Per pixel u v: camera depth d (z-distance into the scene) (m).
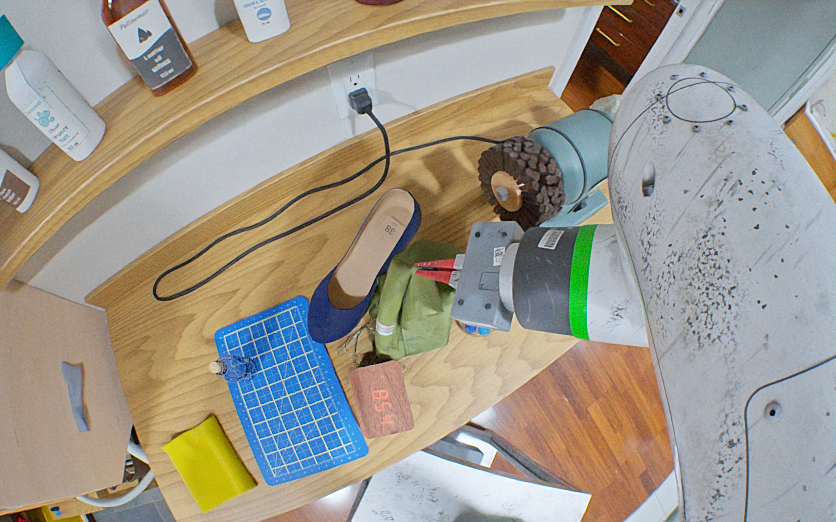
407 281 0.401
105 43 0.184
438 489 0.466
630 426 1.162
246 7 0.201
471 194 0.572
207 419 0.405
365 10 0.255
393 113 0.548
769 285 0.052
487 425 1.191
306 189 0.570
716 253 0.070
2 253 0.155
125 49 0.158
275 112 0.408
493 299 0.295
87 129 0.180
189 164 0.387
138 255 0.452
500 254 0.310
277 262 0.517
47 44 0.133
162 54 0.184
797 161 0.055
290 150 0.489
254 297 0.494
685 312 0.078
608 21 1.663
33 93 0.113
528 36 0.523
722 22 0.754
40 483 0.150
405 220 0.471
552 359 0.466
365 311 0.472
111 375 0.427
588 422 1.182
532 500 0.453
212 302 0.487
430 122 0.601
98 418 0.337
